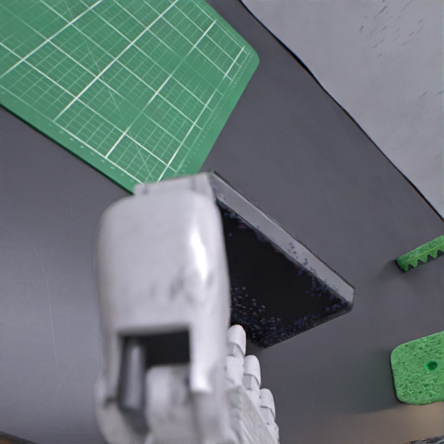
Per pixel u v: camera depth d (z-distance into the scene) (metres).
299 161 0.513
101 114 0.337
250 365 0.195
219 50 0.464
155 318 0.050
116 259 0.052
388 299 0.564
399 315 0.572
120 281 0.051
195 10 0.457
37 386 0.259
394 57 0.554
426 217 0.730
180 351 0.057
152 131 0.367
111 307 0.052
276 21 0.546
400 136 0.654
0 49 0.294
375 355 0.508
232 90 0.459
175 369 0.053
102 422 0.052
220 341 0.054
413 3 0.489
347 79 0.593
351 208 0.565
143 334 0.053
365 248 0.560
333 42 0.559
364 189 0.605
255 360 0.204
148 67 0.385
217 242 0.053
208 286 0.051
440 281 0.694
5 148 0.282
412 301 0.608
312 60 0.588
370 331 0.514
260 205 0.441
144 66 0.382
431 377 0.474
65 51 0.330
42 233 0.284
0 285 0.259
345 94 0.616
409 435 0.512
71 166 0.311
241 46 0.496
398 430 0.499
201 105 0.419
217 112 0.432
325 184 0.538
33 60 0.309
